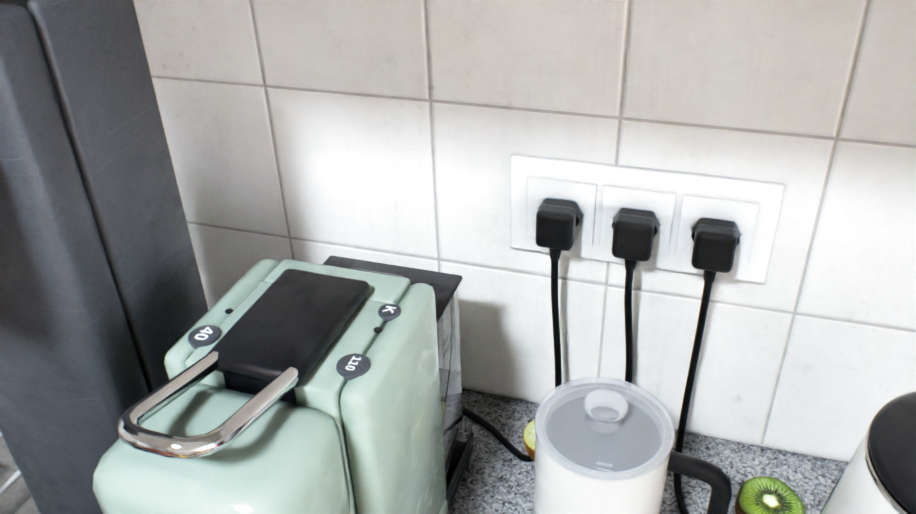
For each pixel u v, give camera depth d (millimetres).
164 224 500
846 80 503
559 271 650
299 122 653
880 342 592
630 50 537
